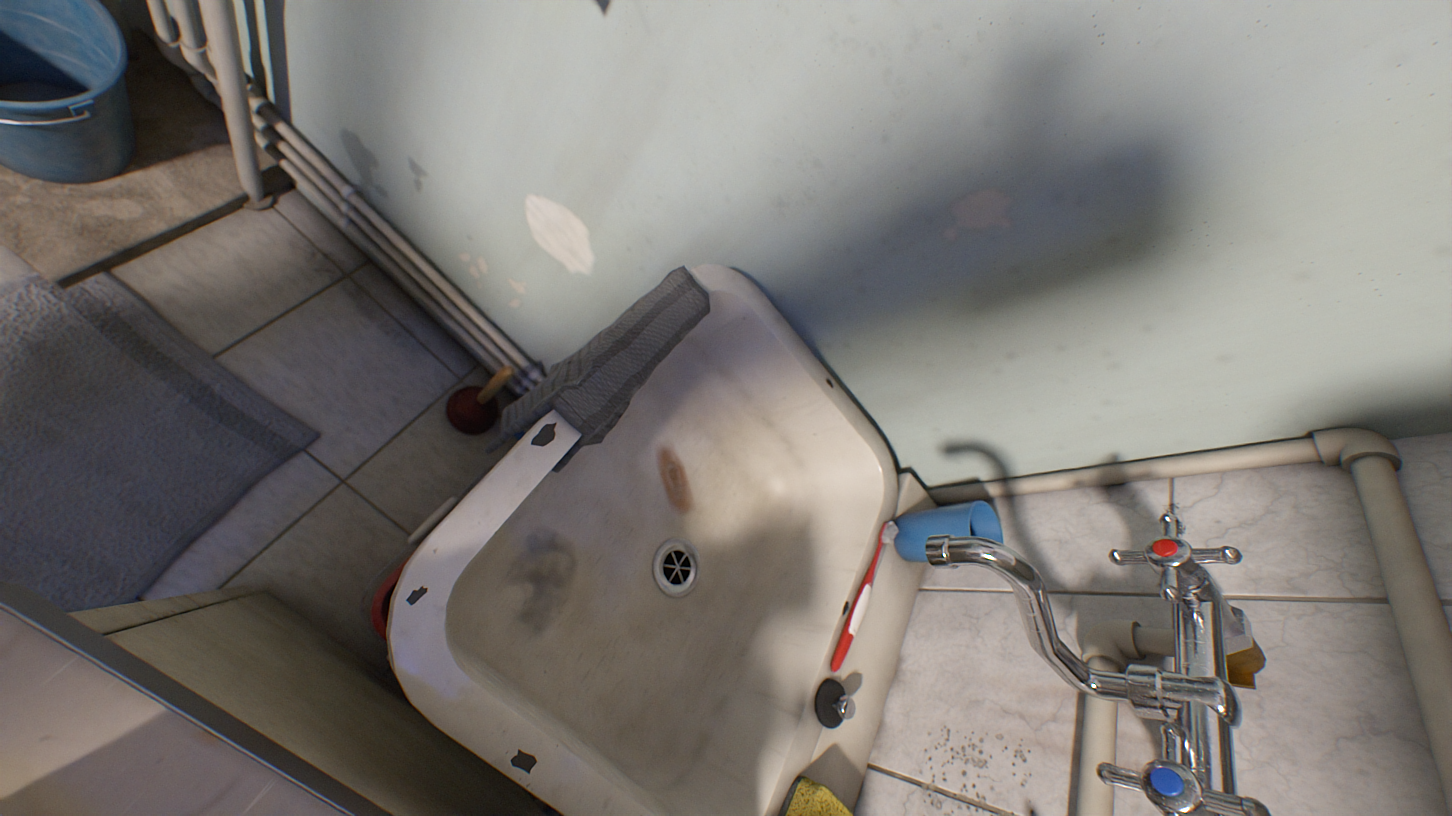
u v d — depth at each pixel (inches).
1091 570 20.25
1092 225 16.83
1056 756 16.75
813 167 20.07
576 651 21.84
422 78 27.11
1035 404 22.21
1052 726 17.42
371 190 36.84
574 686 21.43
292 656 20.34
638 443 25.95
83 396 32.46
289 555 36.45
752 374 25.82
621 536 24.23
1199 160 14.54
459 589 19.47
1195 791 10.48
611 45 20.80
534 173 27.73
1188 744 12.25
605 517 24.01
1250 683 14.72
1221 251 15.65
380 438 41.32
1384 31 11.62
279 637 22.30
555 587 21.98
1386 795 11.95
